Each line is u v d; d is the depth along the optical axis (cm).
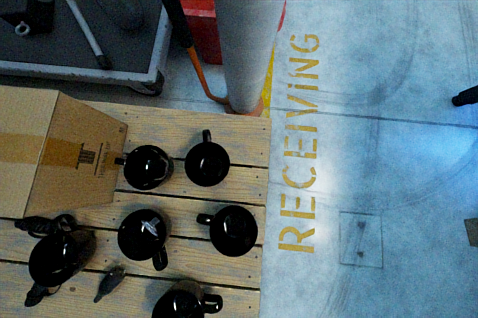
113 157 41.8
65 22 43.8
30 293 36.8
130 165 39.3
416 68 62.8
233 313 38.7
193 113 47.0
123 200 43.1
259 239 41.4
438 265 51.4
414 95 60.9
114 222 42.2
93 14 44.2
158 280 40.0
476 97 54.1
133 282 39.8
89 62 41.8
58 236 37.7
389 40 64.8
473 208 54.3
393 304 49.7
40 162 26.8
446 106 60.2
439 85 61.6
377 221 53.6
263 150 45.2
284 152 57.4
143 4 44.7
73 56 42.1
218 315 38.7
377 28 65.8
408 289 50.3
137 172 41.0
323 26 65.9
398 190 55.2
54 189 29.2
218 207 42.7
